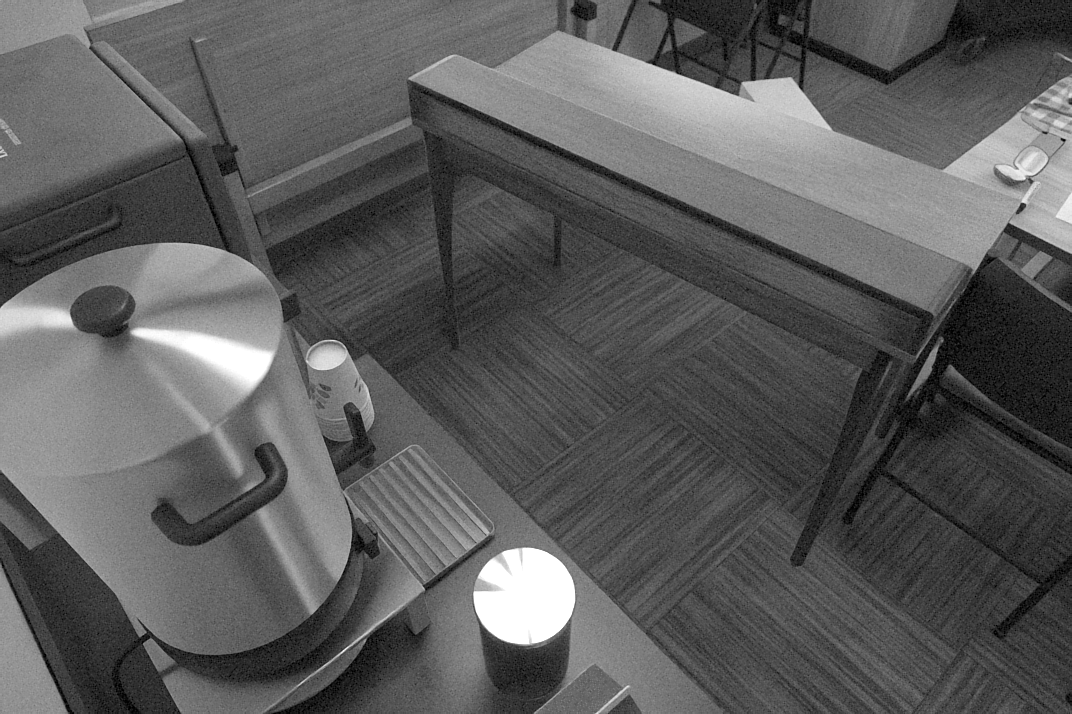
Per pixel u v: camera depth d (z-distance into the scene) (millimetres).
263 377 563
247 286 616
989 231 1516
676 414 2220
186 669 808
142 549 589
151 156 1054
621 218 1561
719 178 1476
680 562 1917
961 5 3492
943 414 2219
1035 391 1397
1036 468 2098
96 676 892
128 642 918
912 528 1978
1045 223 1620
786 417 2212
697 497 2039
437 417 2213
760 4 2725
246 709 782
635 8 3124
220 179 1147
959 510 2013
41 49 1233
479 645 915
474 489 1056
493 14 2233
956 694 1708
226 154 1848
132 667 899
